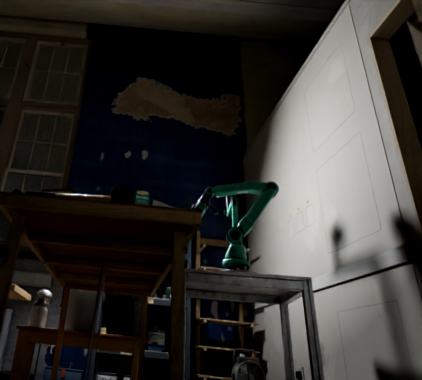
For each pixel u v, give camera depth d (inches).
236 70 215.44
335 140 104.78
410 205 75.02
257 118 201.32
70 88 214.10
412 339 71.22
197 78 211.89
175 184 182.62
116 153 189.02
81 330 102.96
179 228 52.19
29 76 215.77
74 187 180.11
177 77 211.72
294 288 73.28
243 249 86.68
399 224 77.36
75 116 204.58
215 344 152.03
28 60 220.54
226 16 167.15
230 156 190.51
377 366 79.93
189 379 132.26
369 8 94.85
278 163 143.69
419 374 68.85
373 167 87.32
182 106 203.08
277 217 139.89
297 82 133.33
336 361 94.72
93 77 209.67
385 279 79.96
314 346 68.73
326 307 101.52
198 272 76.15
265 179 155.83
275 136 149.25
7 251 46.20
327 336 99.76
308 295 72.67
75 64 221.93
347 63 102.33
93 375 144.66
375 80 89.77
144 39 223.49
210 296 93.19
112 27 226.87
